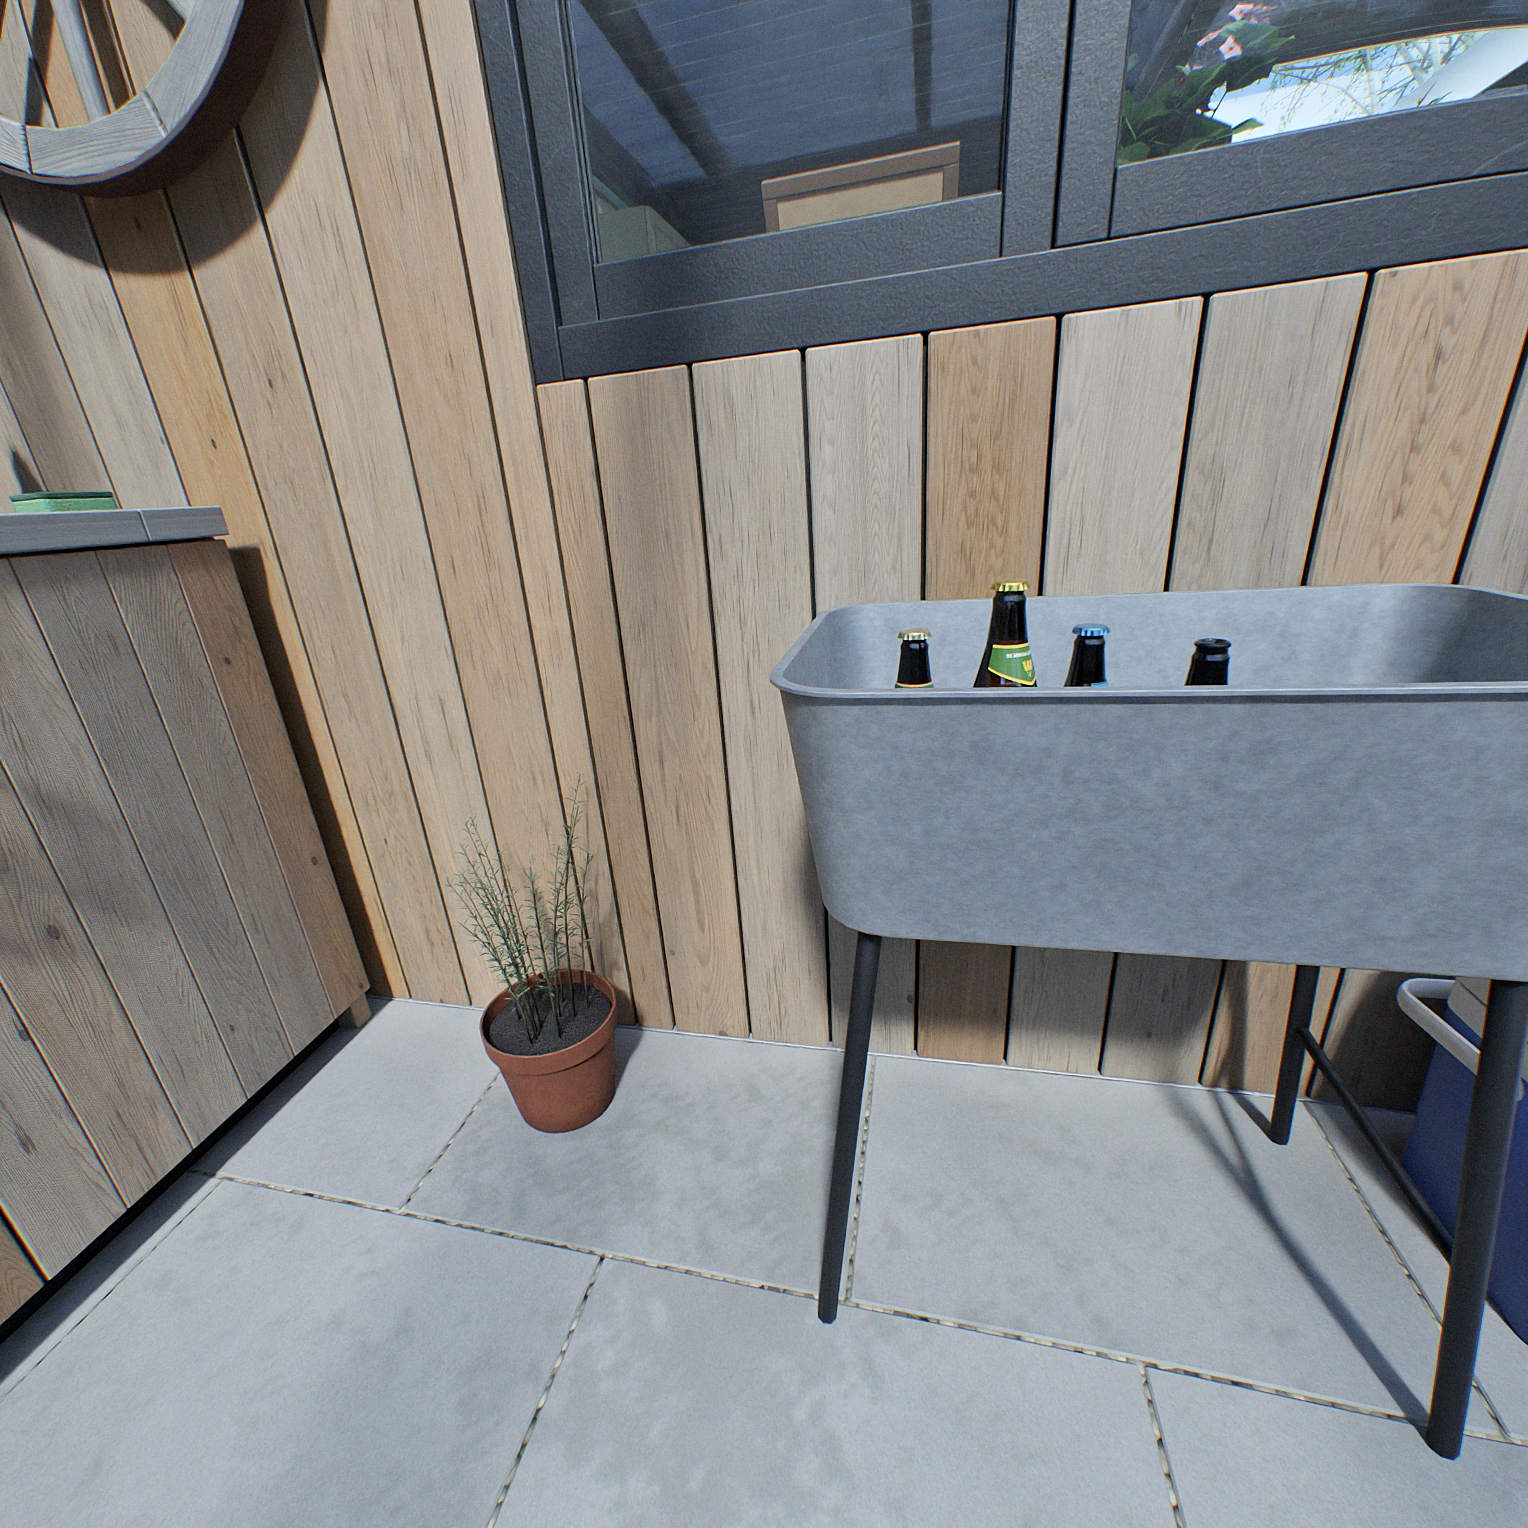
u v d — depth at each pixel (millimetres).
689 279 835
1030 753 500
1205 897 522
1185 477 780
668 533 936
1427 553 754
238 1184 1037
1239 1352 748
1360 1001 953
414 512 1010
